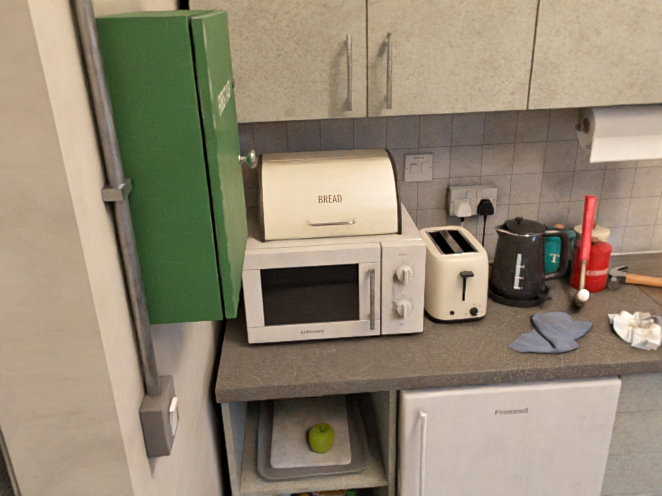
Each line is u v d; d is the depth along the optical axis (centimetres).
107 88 71.3
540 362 145.3
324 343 155.8
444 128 180.2
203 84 74.9
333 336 155.2
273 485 162.3
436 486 156.6
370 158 158.7
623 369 145.5
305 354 151.3
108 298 74.3
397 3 136.0
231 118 99.1
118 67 73.3
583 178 190.1
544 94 146.9
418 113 146.3
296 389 140.5
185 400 118.6
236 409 163.7
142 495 84.8
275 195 149.5
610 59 144.9
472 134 181.6
